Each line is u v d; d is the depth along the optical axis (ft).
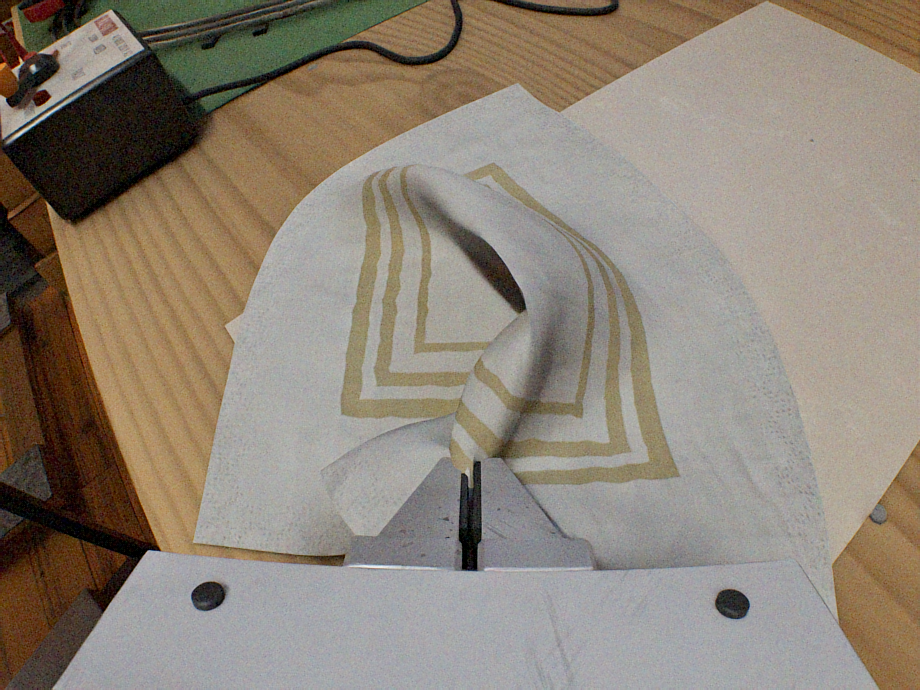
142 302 0.842
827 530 0.524
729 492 0.532
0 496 1.776
